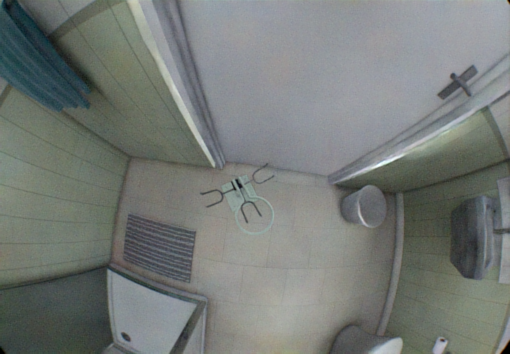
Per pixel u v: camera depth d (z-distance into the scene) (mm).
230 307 817
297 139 678
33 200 274
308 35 236
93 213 703
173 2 166
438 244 548
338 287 874
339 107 429
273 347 714
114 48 204
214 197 1033
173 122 537
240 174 1088
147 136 678
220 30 248
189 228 963
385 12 128
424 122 327
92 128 604
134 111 465
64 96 224
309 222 1014
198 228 968
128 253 865
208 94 464
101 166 769
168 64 278
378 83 294
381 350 345
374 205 913
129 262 845
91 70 243
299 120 542
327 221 1020
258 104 492
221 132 709
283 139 699
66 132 456
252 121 594
